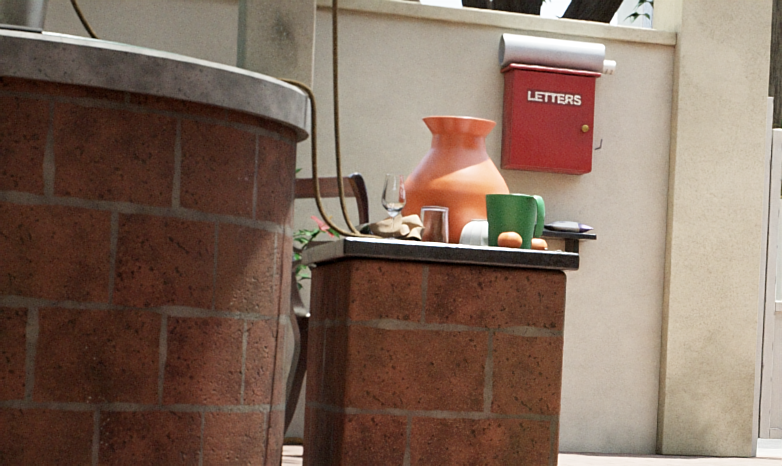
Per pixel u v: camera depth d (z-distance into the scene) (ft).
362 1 22.784
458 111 23.270
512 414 14.515
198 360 13.100
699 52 24.015
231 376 13.395
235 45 22.410
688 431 24.017
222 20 22.361
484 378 14.441
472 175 15.426
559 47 23.252
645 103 24.047
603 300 23.891
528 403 14.555
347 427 14.115
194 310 13.058
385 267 14.189
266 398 13.870
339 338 14.427
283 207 14.052
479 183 15.421
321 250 14.964
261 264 13.693
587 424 23.840
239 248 13.420
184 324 12.994
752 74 24.251
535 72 23.100
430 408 14.309
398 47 23.026
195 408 13.094
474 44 23.327
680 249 23.958
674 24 24.191
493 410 14.466
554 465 14.629
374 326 14.167
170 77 12.757
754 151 24.271
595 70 23.461
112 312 12.610
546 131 23.151
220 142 13.207
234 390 13.432
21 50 12.214
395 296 14.215
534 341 14.565
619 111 23.936
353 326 14.120
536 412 14.576
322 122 22.740
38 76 12.257
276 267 13.956
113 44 12.528
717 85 24.098
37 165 12.340
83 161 12.479
